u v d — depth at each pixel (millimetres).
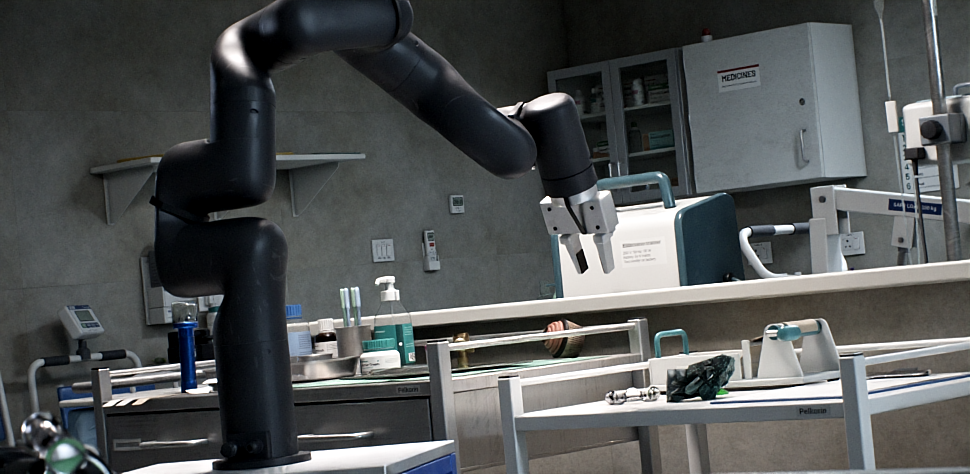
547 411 3056
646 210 3950
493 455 3161
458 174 8716
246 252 2632
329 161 7808
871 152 8308
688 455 3352
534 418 2992
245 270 2632
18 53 7140
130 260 7415
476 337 3658
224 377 2650
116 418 3566
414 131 8544
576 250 2995
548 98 2907
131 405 3538
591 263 3951
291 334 3831
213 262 2651
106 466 1024
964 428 3138
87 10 7373
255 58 2744
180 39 7674
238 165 2664
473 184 8779
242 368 2637
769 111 8237
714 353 3273
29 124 7148
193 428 3433
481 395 3153
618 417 2890
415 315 3844
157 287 7402
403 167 8478
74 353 7202
